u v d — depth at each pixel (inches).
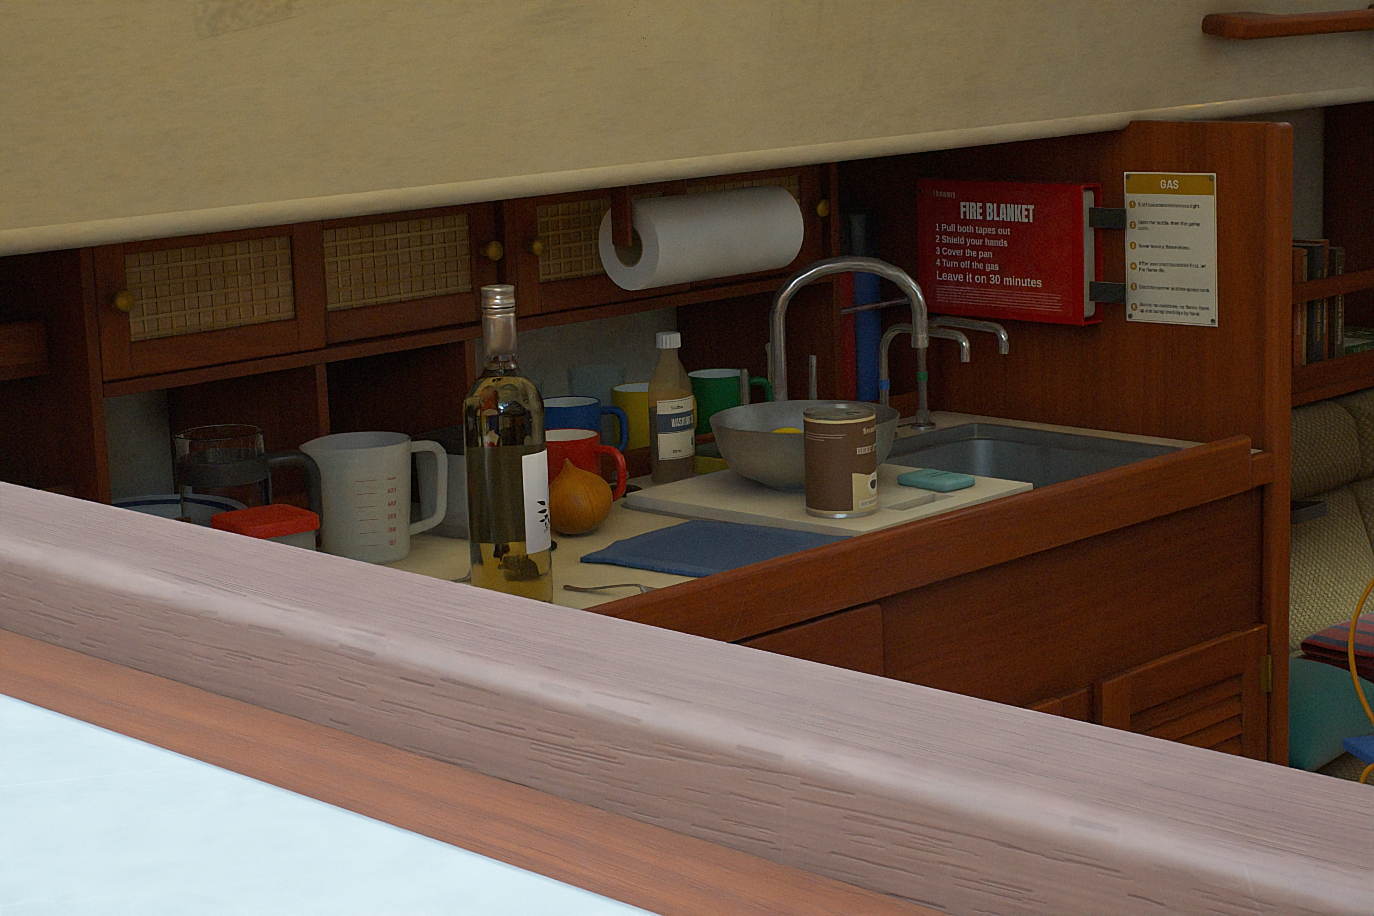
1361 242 173.34
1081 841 7.84
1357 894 7.18
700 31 98.67
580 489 104.05
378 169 89.51
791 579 95.04
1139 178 120.52
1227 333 118.42
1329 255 162.35
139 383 97.64
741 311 129.51
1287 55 128.50
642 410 118.95
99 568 11.79
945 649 103.04
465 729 9.94
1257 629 118.01
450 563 100.88
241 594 11.09
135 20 80.78
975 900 8.18
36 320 97.51
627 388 121.54
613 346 130.06
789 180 122.88
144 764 9.59
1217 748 117.13
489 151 92.89
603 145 96.84
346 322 104.90
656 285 108.18
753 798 8.84
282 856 8.52
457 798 9.56
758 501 107.98
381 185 89.82
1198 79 123.57
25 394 99.64
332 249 104.33
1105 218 121.18
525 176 94.47
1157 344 121.31
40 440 99.36
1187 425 120.80
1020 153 125.36
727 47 99.98
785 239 111.89
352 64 87.33
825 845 8.62
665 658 9.77
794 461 107.41
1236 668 117.10
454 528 105.28
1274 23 123.08
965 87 111.15
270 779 9.87
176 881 8.32
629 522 107.25
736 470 109.68
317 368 103.46
